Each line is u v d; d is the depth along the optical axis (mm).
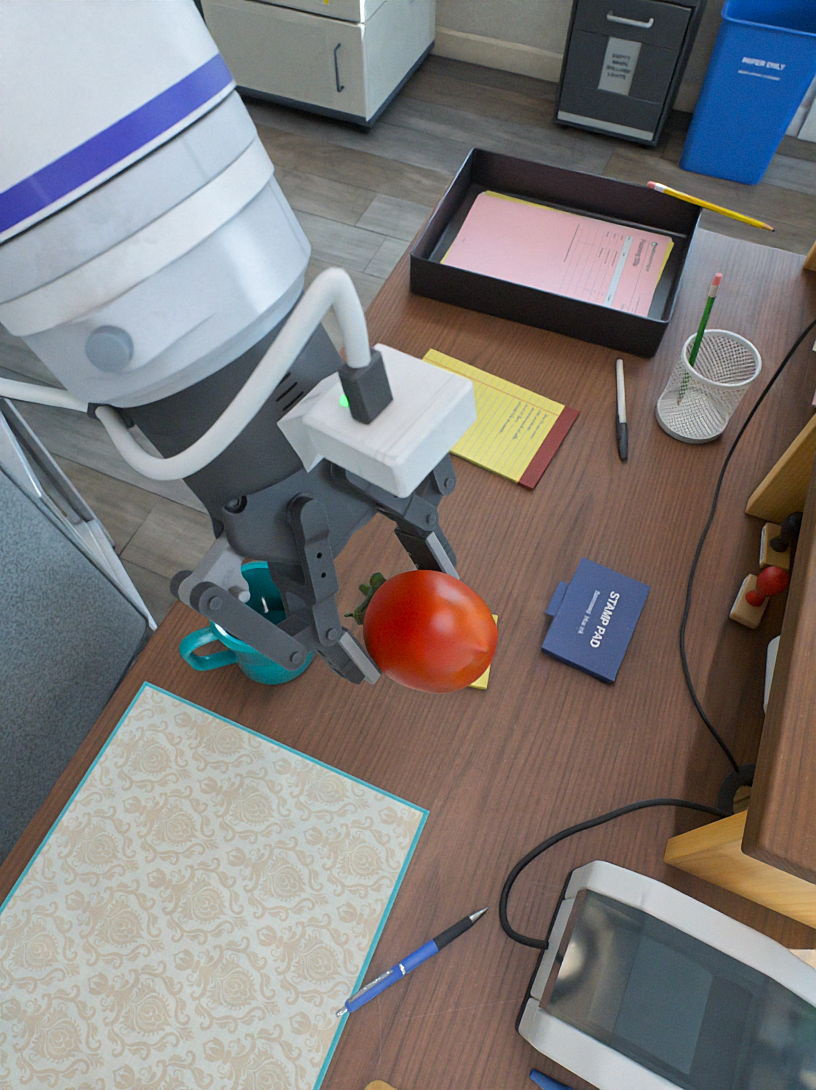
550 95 2505
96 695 897
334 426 191
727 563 731
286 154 2334
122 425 230
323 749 638
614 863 591
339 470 276
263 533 264
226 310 196
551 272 937
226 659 650
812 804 396
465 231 978
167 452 239
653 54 2080
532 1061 525
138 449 215
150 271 182
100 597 860
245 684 668
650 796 617
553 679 670
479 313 911
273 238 204
